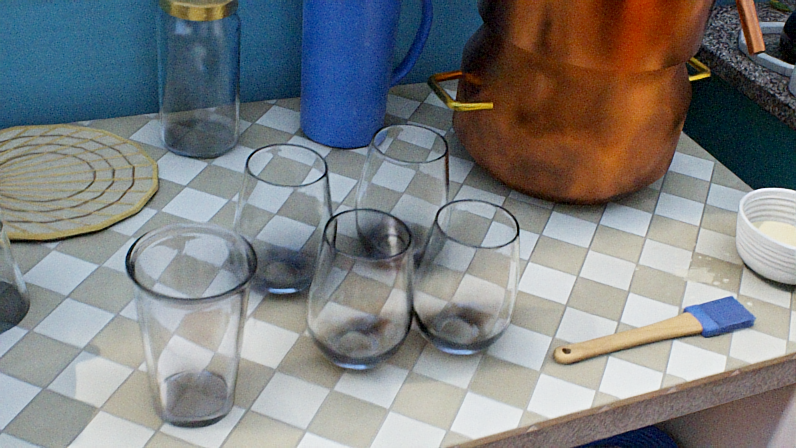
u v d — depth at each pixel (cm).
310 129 113.0
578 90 100.5
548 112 101.2
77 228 94.9
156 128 112.5
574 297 96.3
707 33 133.2
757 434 110.6
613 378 87.8
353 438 78.9
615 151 102.9
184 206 101.2
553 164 103.9
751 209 104.5
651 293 98.2
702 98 134.0
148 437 76.7
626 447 126.8
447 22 124.8
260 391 81.9
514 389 85.3
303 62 110.0
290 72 119.7
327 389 82.9
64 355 82.7
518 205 108.0
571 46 97.1
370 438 79.1
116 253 94.0
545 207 108.3
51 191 99.4
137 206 99.0
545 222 106.0
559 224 106.0
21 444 74.9
